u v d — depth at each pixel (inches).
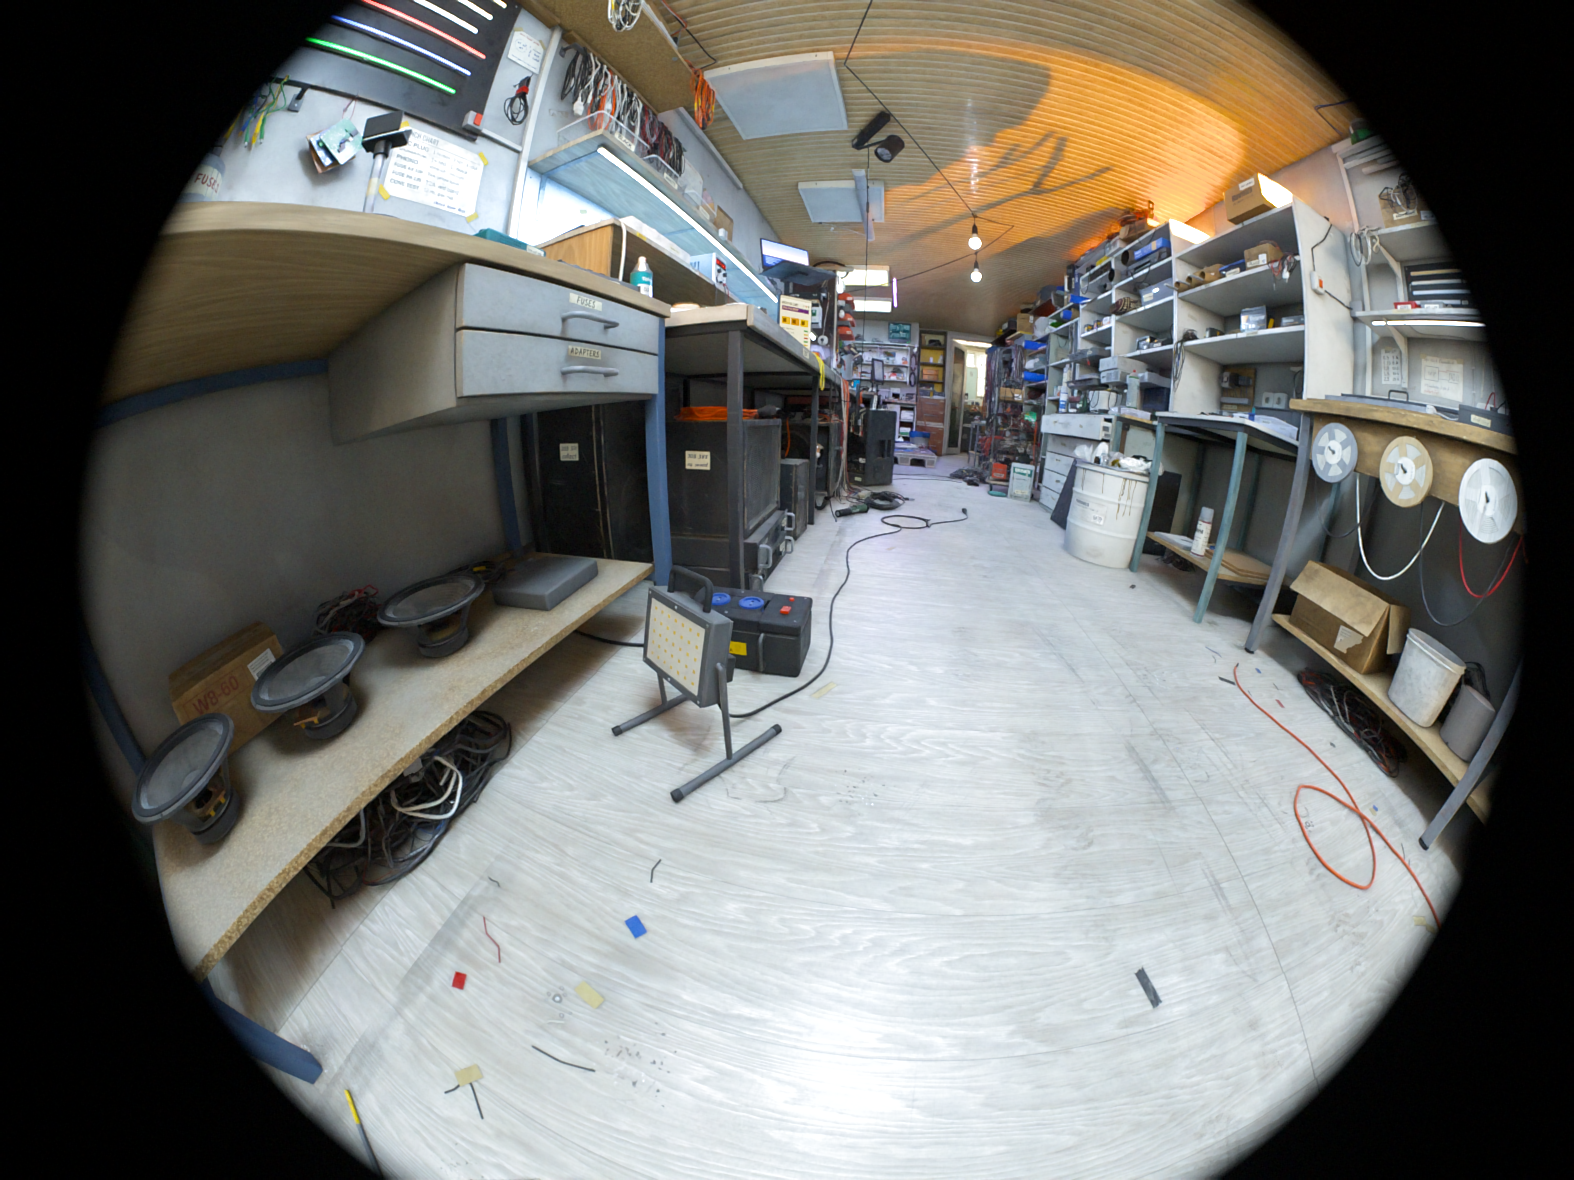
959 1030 10.23
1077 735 27.60
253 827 5.61
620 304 24.14
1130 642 40.80
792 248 81.82
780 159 71.86
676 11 22.54
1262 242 27.13
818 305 133.28
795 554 66.44
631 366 27.23
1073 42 19.32
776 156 70.44
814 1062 9.47
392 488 25.94
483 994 9.22
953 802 22.99
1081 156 48.49
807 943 14.94
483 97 16.28
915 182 78.76
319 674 13.33
